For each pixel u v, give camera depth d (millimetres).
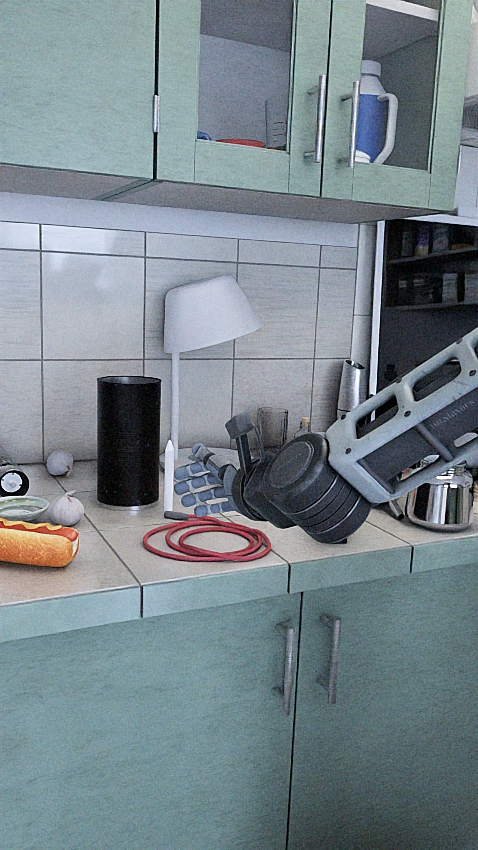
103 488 1113
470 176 1684
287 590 930
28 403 1342
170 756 947
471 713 1189
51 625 793
